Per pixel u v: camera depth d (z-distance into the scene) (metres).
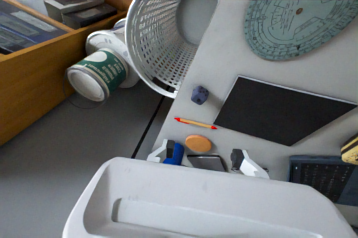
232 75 0.305
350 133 0.333
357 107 0.288
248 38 0.244
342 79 0.259
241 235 0.093
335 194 0.503
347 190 0.468
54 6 0.678
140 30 0.549
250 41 0.247
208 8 0.808
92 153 0.631
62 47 0.590
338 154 0.388
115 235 0.080
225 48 0.270
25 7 0.620
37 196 0.499
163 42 0.755
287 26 0.220
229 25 0.242
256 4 0.211
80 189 0.544
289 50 0.241
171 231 0.091
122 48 0.637
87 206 0.093
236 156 0.163
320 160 0.401
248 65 0.281
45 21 0.629
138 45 0.570
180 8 0.843
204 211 0.101
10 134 0.548
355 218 0.622
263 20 0.222
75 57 0.673
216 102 0.370
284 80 0.284
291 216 0.103
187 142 0.528
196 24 0.879
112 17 0.816
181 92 0.377
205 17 0.841
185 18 0.872
